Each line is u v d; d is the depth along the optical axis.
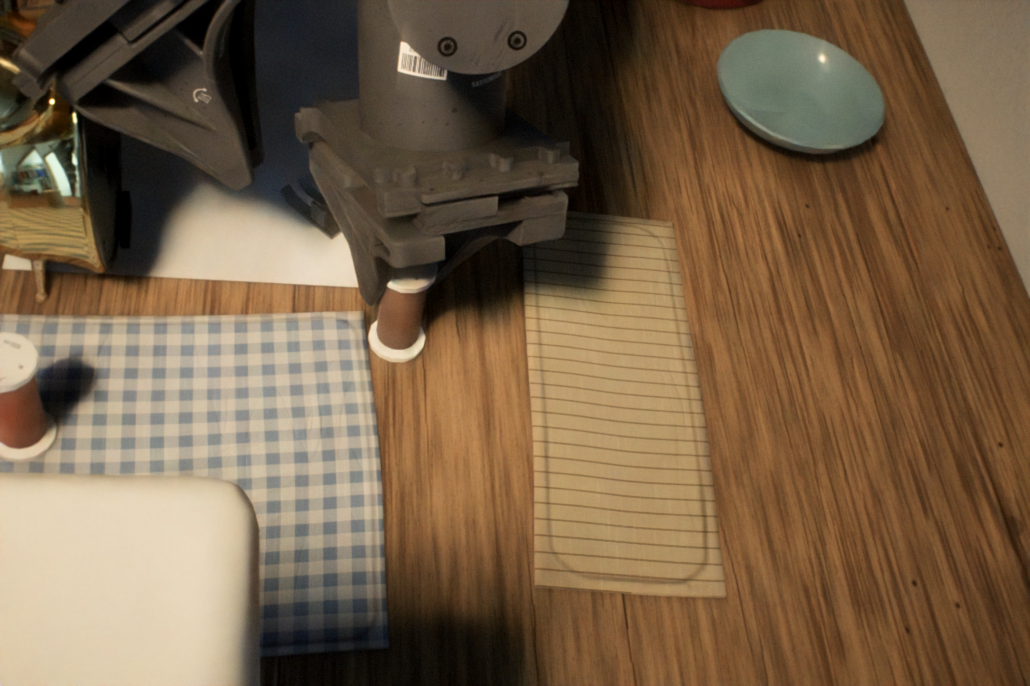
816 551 0.537
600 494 0.533
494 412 0.552
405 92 0.430
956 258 0.669
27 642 0.163
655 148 0.680
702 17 0.763
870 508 0.556
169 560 0.174
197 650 0.167
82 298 0.550
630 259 0.622
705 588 0.513
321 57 0.675
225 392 0.531
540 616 0.494
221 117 0.459
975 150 0.726
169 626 0.168
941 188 0.703
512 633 0.488
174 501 0.179
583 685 0.480
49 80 0.424
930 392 0.606
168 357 0.537
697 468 0.550
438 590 0.493
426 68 0.424
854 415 0.588
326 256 0.589
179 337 0.544
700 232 0.646
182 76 0.445
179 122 0.466
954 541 0.553
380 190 0.425
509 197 0.446
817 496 0.555
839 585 0.528
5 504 0.174
